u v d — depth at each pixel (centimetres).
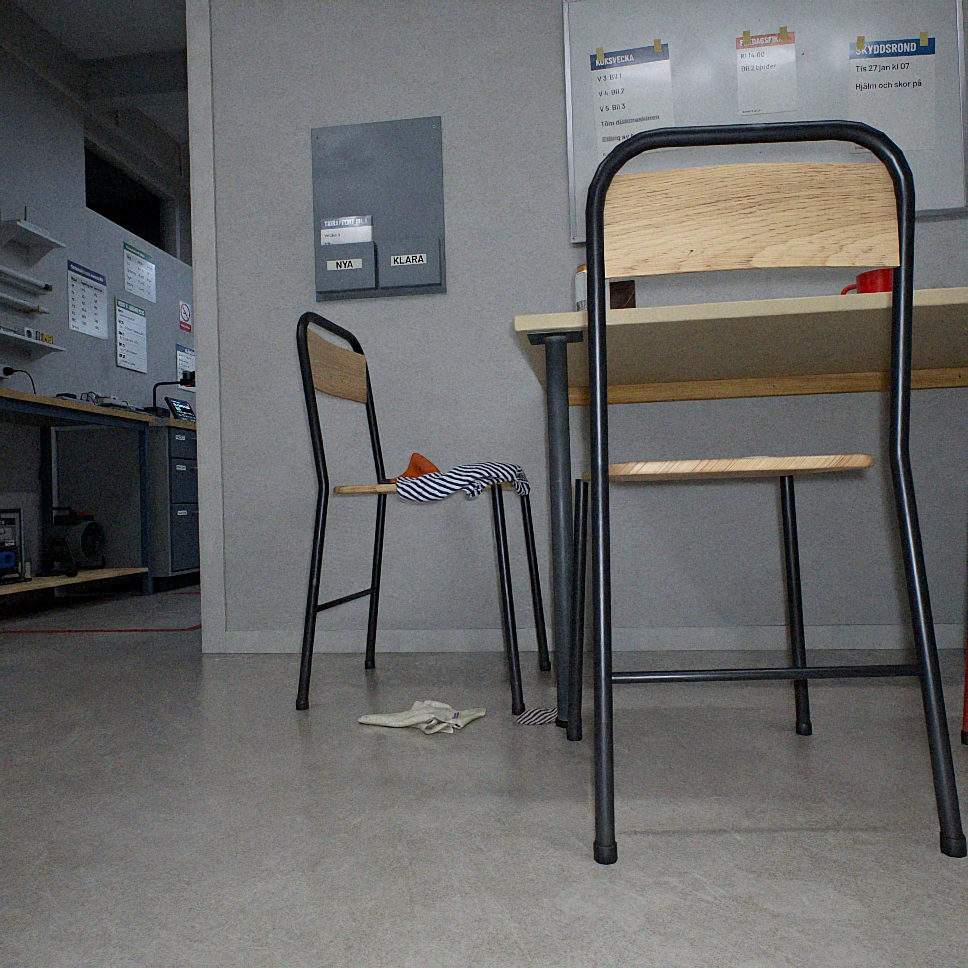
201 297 226.3
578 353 160.7
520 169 215.7
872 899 78.2
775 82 205.7
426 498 154.5
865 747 124.3
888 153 89.1
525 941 72.7
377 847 93.7
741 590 206.3
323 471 160.0
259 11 226.5
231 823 102.3
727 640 205.4
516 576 214.2
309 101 224.1
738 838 93.0
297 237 224.0
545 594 213.1
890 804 101.6
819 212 89.5
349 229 220.6
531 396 214.4
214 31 228.3
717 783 110.9
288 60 225.1
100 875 88.8
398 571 218.6
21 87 394.8
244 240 226.1
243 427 225.3
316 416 160.7
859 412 203.0
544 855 90.2
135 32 419.1
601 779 88.8
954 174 199.6
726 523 207.0
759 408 206.3
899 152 89.1
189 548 419.0
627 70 210.9
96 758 131.4
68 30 415.5
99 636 262.9
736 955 69.4
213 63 228.2
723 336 148.2
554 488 141.5
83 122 442.9
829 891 80.0
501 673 186.4
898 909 76.2
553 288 214.0
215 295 225.8
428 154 218.6
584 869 86.5
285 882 85.7
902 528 92.3
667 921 75.3
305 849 93.8
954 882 81.0
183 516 414.0
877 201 90.3
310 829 99.6
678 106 209.1
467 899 80.8
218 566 224.5
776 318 134.3
